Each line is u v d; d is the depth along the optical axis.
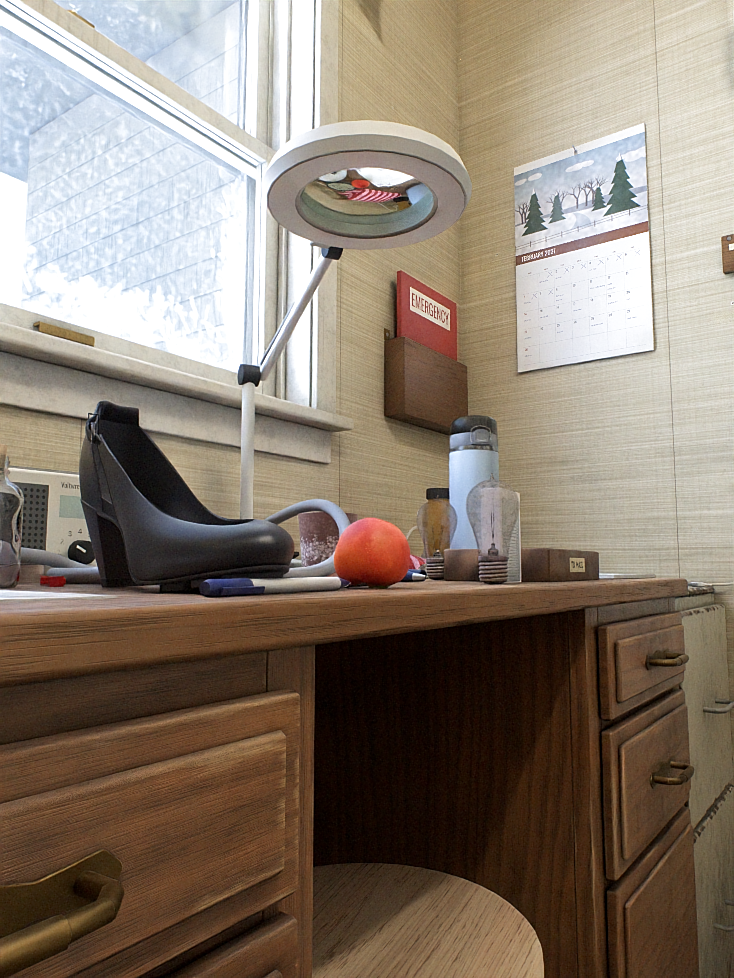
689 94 1.496
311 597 0.372
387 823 0.856
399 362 1.457
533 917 0.743
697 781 1.085
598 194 1.587
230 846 0.309
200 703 0.327
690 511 1.422
